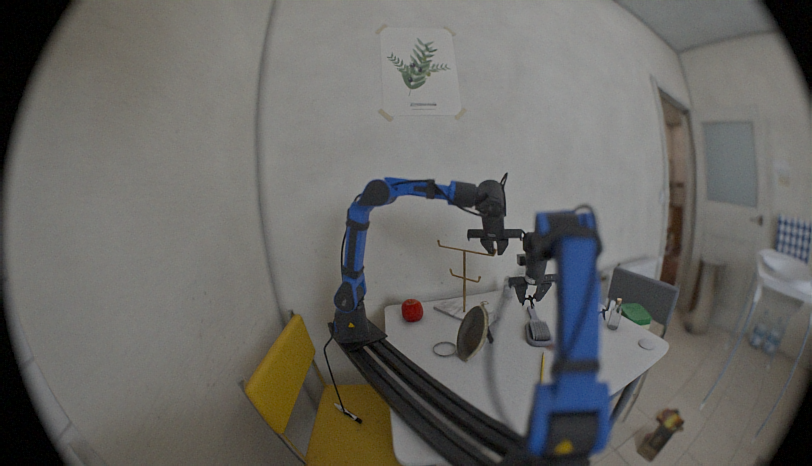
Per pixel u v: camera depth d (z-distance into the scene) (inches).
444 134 33.62
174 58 9.72
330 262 34.59
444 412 15.29
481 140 34.54
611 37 33.76
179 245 14.41
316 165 31.82
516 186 36.66
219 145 20.30
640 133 39.26
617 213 41.34
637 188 41.45
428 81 31.72
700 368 27.29
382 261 35.69
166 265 12.52
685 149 49.42
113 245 6.99
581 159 37.69
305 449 28.48
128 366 6.15
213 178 19.75
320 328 36.20
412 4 28.45
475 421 13.21
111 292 6.36
